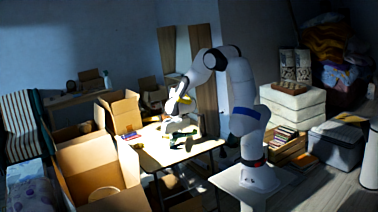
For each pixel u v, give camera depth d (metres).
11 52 3.253
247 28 3.218
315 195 2.129
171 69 3.844
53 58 3.576
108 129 2.213
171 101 1.503
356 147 2.254
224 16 2.939
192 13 3.316
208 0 2.969
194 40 3.001
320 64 3.734
